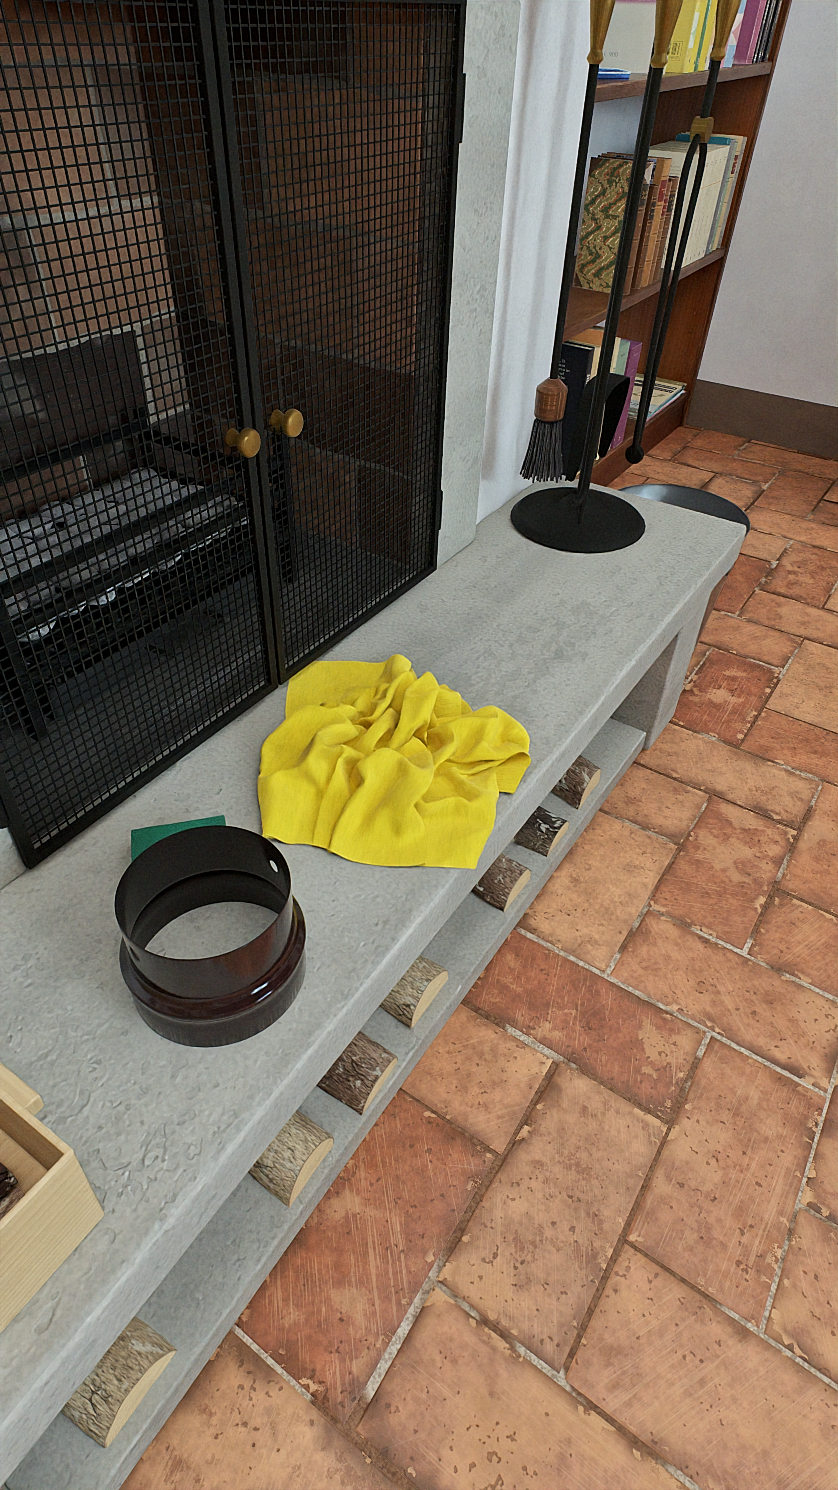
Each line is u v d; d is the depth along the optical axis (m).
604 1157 0.911
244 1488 0.708
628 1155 0.913
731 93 2.069
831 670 1.605
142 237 1.044
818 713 1.504
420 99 0.811
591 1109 0.949
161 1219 0.522
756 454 2.389
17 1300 0.478
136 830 0.729
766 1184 0.896
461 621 1.038
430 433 0.973
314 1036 0.615
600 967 1.089
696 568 1.153
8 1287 0.465
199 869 0.661
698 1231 0.860
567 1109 0.948
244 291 0.662
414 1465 0.721
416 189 0.856
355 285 0.951
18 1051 0.600
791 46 1.988
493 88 0.844
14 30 0.851
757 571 1.886
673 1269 0.835
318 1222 0.855
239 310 0.665
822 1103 0.965
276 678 0.897
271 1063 0.597
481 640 1.008
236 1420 0.739
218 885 0.688
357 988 0.646
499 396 1.155
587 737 0.936
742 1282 0.828
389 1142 0.916
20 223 0.920
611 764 1.326
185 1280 0.780
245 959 0.564
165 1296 0.770
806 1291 0.825
